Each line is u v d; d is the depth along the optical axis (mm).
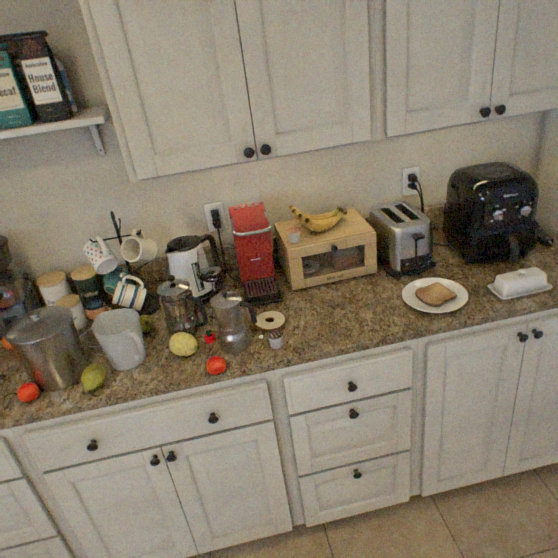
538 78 1541
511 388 1719
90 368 1458
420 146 1929
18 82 1444
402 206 1895
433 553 1850
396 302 1674
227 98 1392
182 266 1736
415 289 1711
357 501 1875
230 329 1500
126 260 1730
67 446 1462
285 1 1303
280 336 1513
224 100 1399
